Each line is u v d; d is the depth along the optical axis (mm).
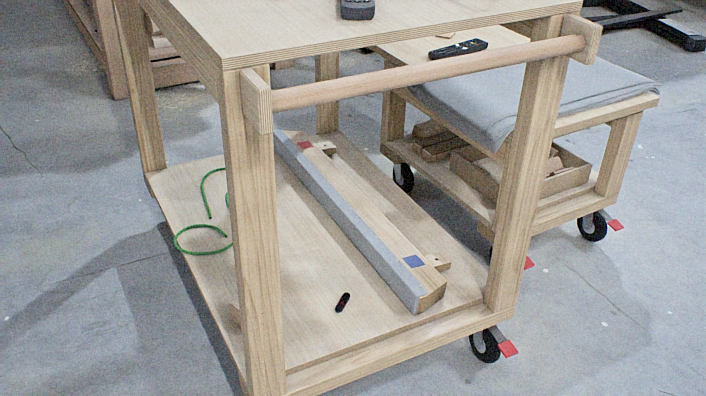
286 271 1456
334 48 870
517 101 1547
